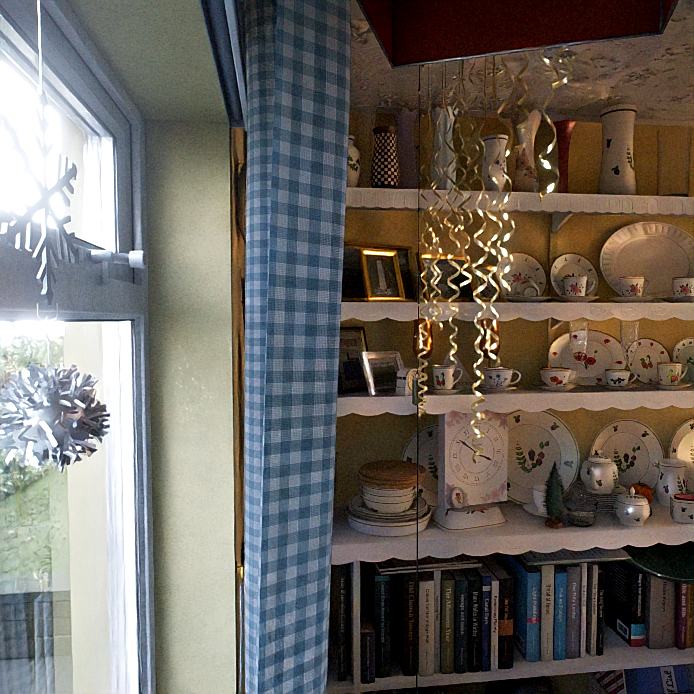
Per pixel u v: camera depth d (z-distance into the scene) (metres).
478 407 1.629
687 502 1.649
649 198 1.666
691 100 1.684
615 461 1.912
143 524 1.042
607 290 1.898
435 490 1.826
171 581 1.098
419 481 1.620
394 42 0.472
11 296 0.513
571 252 1.876
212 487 1.099
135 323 1.017
